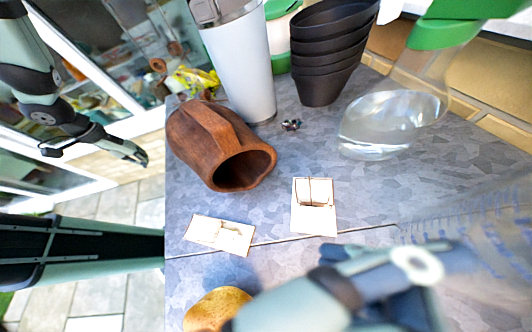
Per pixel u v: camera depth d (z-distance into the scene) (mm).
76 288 1258
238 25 192
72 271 444
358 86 329
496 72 195
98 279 1240
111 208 1596
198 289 230
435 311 55
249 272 221
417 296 60
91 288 1219
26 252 387
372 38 319
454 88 237
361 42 221
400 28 268
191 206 305
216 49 221
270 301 57
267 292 63
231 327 56
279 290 61
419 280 57
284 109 360
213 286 226
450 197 130
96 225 555
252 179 277
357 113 192
